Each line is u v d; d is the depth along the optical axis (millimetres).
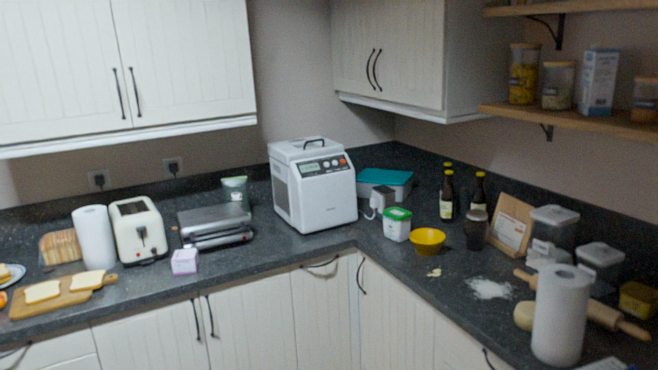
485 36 1619
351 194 1948
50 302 1487
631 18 1353
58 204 1895
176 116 1666
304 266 1802
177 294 1587
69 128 1524
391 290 1713
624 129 1192
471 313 1351
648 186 1397
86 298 1512
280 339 1857
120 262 1768
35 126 1480
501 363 1244
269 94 2189
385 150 2557
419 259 1674
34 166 1834
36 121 1478
